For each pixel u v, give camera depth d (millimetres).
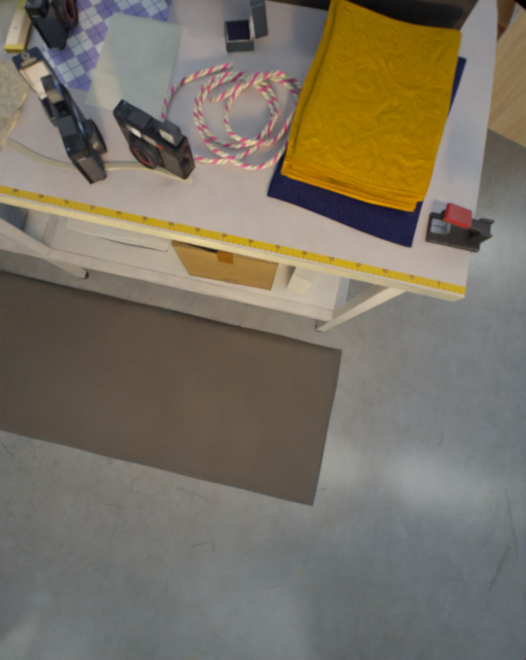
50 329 1415
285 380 1396
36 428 1361
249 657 1265
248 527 1325
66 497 1333
